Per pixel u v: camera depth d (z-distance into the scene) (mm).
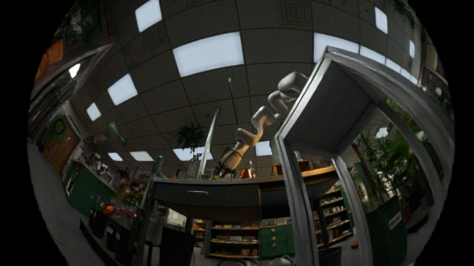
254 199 538
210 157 3572
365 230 202
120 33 1050
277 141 443
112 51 1252
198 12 1197
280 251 1885
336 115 376
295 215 250
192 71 1915
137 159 3914
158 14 1063
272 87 2146
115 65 1506
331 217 2424
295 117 362
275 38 1528
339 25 1107
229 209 591
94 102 1980
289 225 2310
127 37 1182
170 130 2875
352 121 389
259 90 2198
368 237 178
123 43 1237
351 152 3513
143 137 3058
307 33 1384
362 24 872
